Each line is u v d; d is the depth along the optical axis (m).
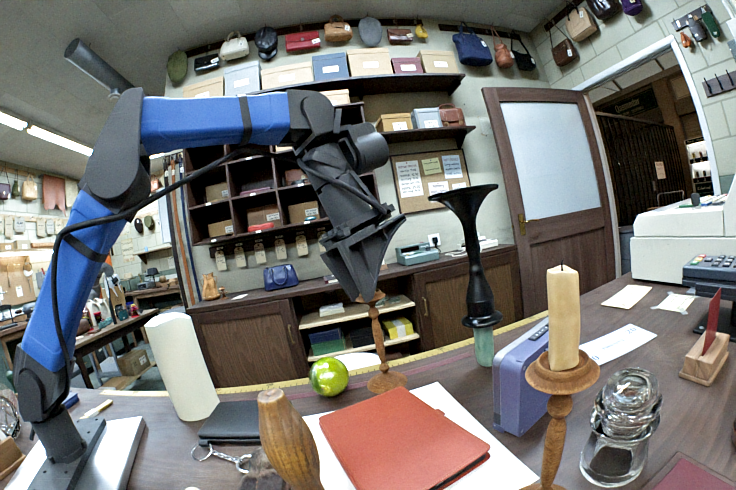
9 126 1.032
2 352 0.909
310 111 0.333
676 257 0.377
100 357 2.523
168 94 1.668
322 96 0.350
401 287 1.882
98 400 0.318
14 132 1.154
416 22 1.973
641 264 0.475
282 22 1.768
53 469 0.100
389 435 0.249
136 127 0.213
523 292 1.885
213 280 1.587
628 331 0.321
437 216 2.019
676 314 0.296
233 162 1.531
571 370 0.110
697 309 0.272
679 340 0.236
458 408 0.293
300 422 0.111
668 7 0.766
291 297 1.471
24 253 1.676
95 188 0.188
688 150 2.991
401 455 0.216
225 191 1.696
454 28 2.033
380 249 0.376
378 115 1.945
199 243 1.500
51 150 1.879
